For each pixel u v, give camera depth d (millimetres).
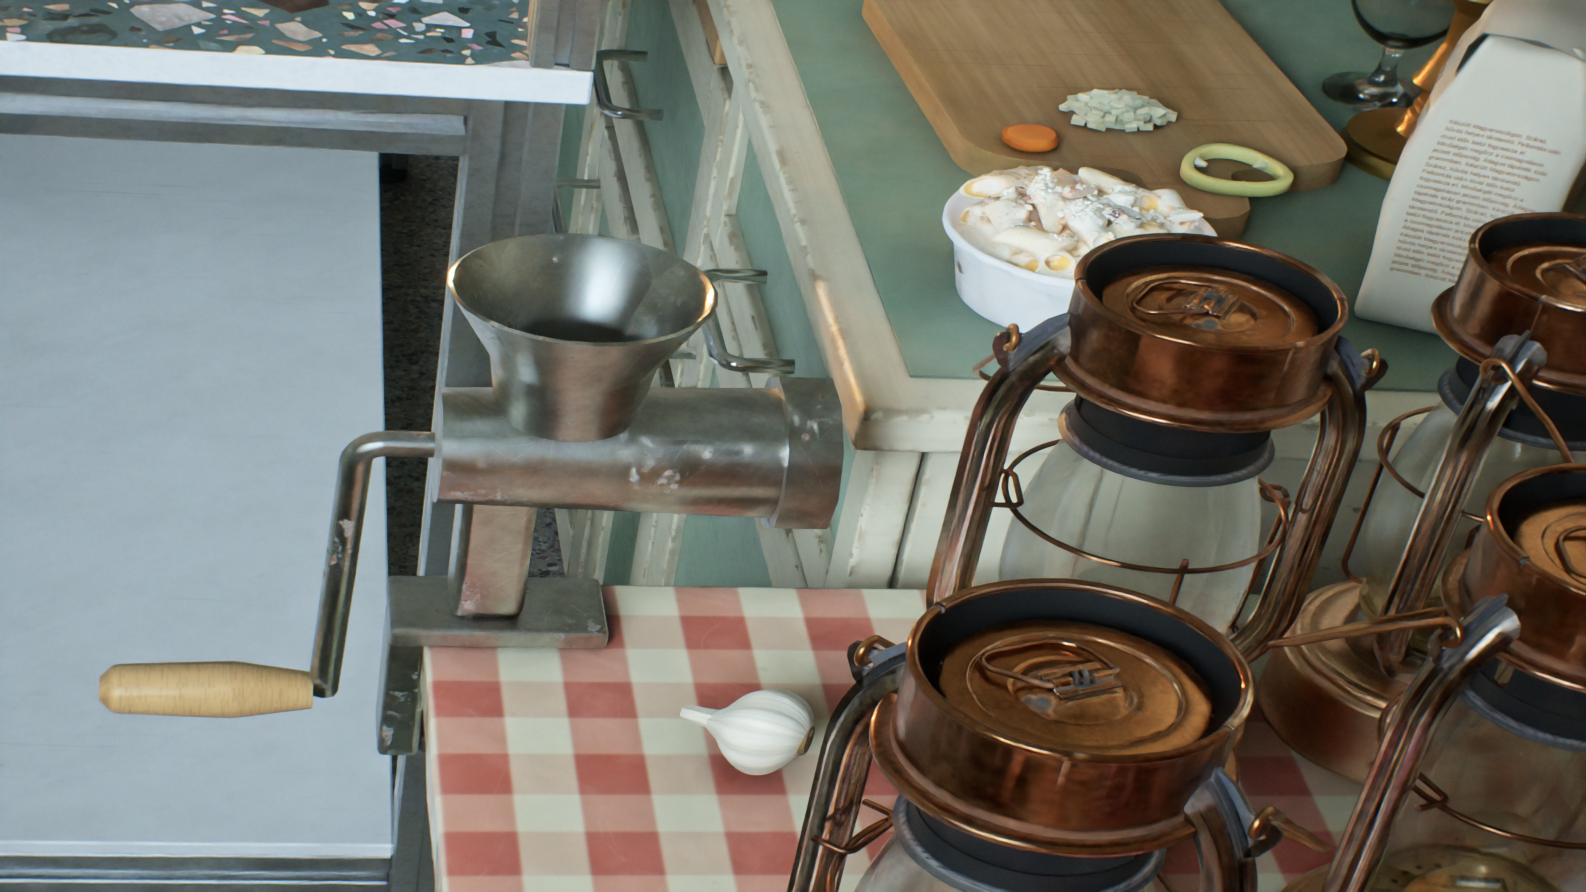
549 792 1081
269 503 2121
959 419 1212
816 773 854
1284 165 1408
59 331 2304
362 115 1455
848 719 825
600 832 1064
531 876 1038
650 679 1152
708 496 1106
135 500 2105
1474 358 1035
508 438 1086
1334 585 1200
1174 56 1533
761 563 1521
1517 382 1012
